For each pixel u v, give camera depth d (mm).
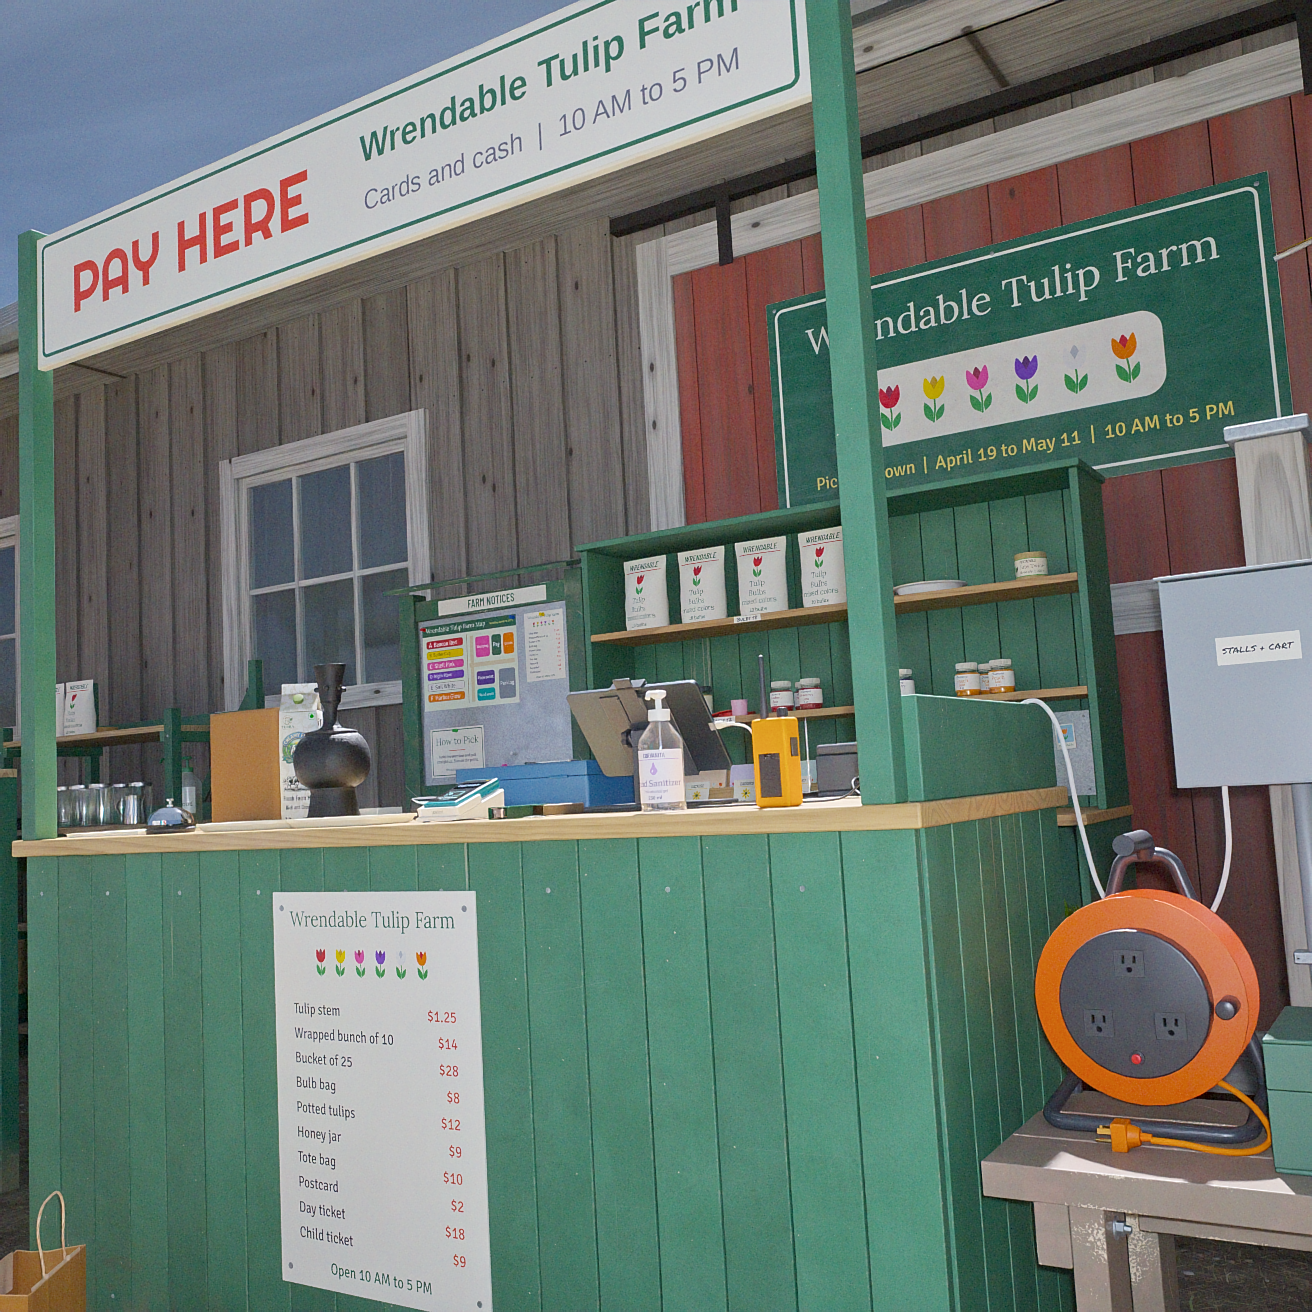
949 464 3860
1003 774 1835
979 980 1661
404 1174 1910
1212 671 1699
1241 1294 2256
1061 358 3702
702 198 4356
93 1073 2310
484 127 1934
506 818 1895
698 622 3735
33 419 2484
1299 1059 1342
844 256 1600
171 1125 2191
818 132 1628
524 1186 1800
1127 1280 1442
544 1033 1797
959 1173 1534
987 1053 1659
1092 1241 1391
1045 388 3721
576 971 1774
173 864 2225
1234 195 3482
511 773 2363
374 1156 1942
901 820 1520
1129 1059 1517
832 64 1623
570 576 4243
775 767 1718
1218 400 3474
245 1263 2080
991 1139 1640
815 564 3632
